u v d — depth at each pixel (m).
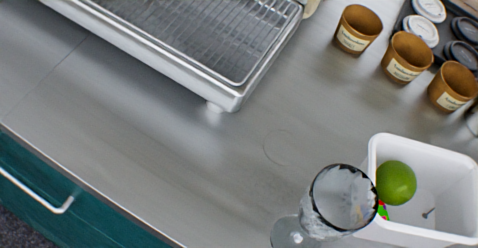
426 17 0.926
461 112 0.815
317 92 0.752
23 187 0.664
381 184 0.606
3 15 0.686
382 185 0.604
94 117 0.632
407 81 0.807
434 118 0.788
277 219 0.617
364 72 0.804
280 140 0.686
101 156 0.604
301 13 0.706
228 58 0.618
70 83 0.651
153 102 0.668
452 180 0.659
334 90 0.764
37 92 0.630
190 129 0.659
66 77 0.655
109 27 0.619
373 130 0.739
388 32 0.881
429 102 0.806
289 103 0.726
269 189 0.639
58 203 0.769
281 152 0.675
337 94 0.761
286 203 0.633
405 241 0.612
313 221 0.472
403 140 0.611
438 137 0.767
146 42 0.606
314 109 0.732
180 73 0.617
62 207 0.664
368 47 0.842
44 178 0.688
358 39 0.782
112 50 0.700
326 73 0.780
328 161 0.686
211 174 0.630
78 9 0.623
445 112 0.804
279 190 0.641
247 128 0.683
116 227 0.673
